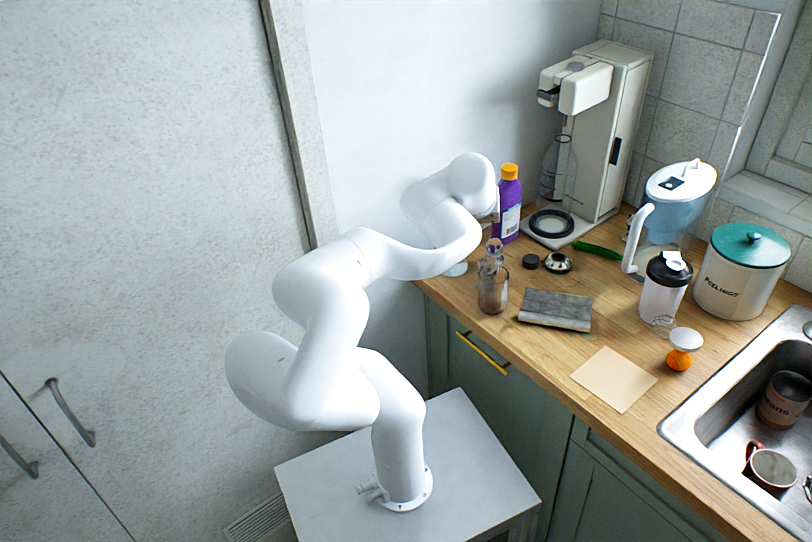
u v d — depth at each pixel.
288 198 1.127
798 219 1.251
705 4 1.203
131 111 0.872
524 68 1.344
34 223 0.868
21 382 0.983
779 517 0.932
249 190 1.065
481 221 1.085
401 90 1.160
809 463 1.178
